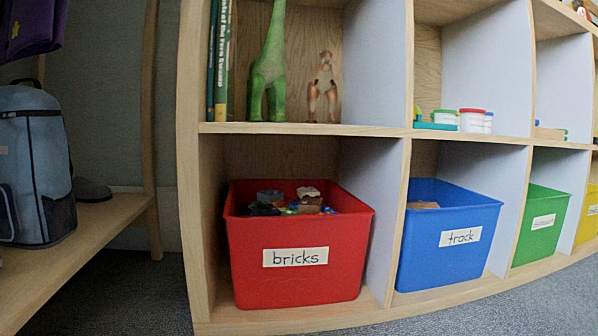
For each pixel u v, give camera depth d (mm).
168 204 772
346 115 761
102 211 551
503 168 598
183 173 412
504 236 582
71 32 662
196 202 422
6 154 301
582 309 421
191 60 389
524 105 525
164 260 736
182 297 576
